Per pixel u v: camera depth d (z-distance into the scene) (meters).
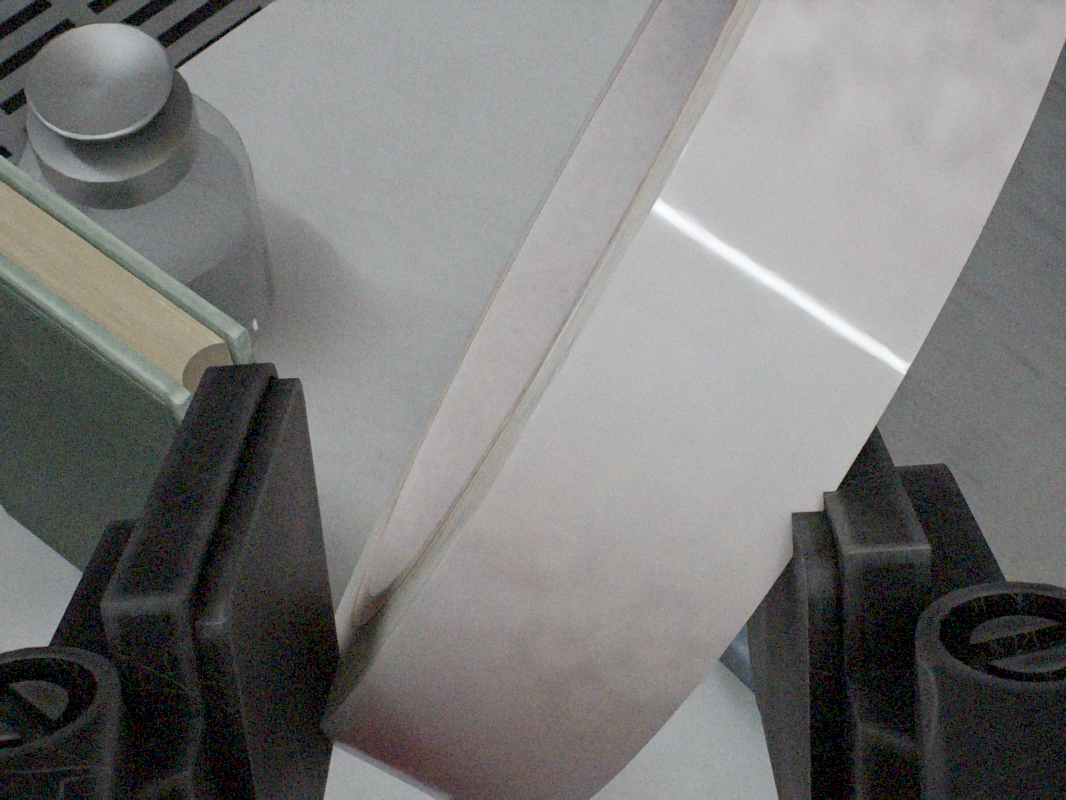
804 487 0.109
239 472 0.121
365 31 0.641
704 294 0.106
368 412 0.567
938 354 0.538
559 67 0.634
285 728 0.121
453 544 0.114
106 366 0.345
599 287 0.110
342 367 0.575
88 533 0.485
